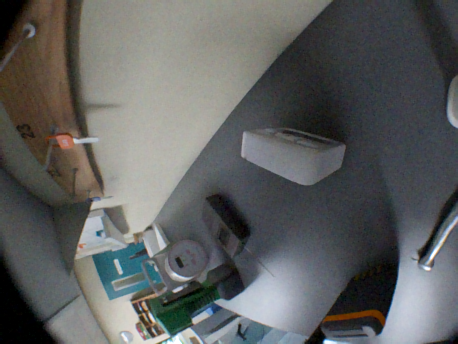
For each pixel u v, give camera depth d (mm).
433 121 93
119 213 497
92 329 1302
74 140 110
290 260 216
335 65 146
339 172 160
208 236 386
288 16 140
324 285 179
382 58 114
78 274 1946
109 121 158
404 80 105
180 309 216
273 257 239
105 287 2067
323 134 167
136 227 950
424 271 96
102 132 165
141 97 156
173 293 253
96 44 84
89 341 972
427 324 76
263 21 138
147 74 136
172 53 130
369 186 139
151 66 131
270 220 234
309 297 197
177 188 486
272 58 192
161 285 2904
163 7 89
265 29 148
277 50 182
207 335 1469
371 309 83
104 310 1878
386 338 109
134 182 334
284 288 231
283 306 237
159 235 771
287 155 117
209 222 311
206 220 319
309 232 191
